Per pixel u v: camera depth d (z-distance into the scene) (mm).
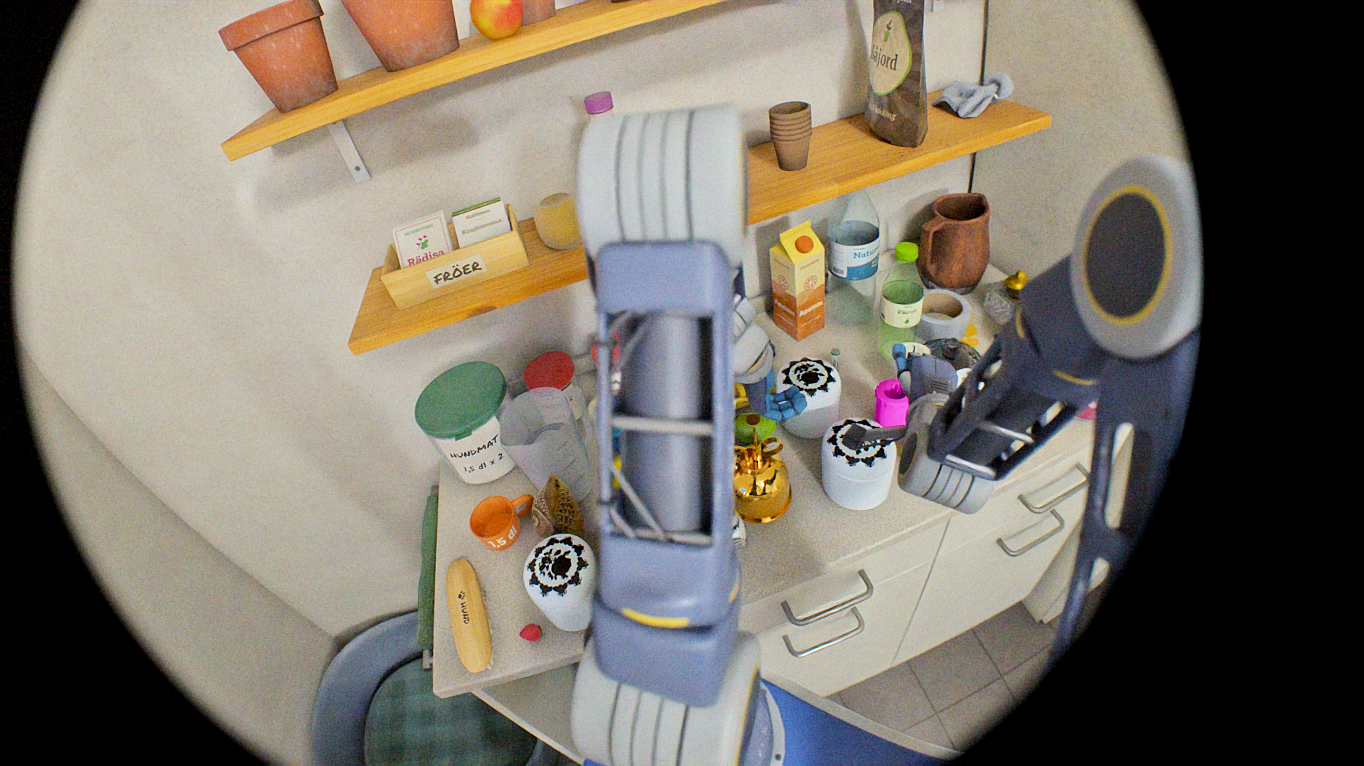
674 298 286
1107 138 701
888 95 749
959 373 755
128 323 821
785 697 437
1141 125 631
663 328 298
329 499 1136
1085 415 684
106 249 750
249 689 1041
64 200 692
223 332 873
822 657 926
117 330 823
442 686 634
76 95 626
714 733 282
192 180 734
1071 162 786
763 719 367
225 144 532
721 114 281
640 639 291
